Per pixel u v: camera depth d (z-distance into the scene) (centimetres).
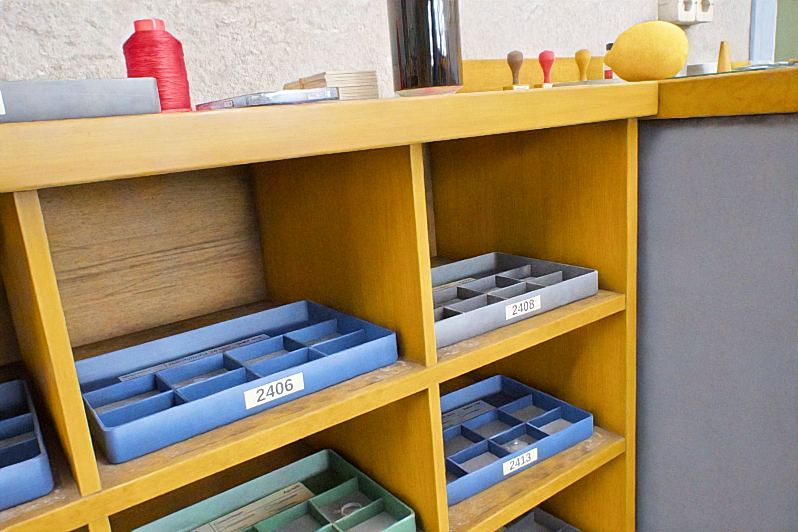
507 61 92.9
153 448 44.3
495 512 63.5
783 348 63.6
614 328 73.4
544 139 76.0
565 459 71.8
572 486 84.2
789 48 299.1
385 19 87.7
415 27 54.8
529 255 81.9
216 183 75.7
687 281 70.6
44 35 64.2
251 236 79.3
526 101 54.3
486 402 86.5
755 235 63.6
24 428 48.0
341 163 59.9
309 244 68.8
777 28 301.5
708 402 71.5
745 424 68.5
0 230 51.0
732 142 63.5
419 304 54.3
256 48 77.4
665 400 76.1
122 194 69.6
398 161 52.5
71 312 68.3
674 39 73.6
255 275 80.4
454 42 56.1
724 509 72.7
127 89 43.8
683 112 64.9
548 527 86.9
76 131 34.3
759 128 61.2
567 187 74.7
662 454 78.0
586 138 71.1
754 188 62.7
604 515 80.6
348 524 61.9
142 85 44.4
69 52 65.7
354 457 70.6
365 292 61.2
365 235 59.1
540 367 84.5
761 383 66.2
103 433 42.6
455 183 90.8
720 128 64.2
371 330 59.5
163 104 58.2
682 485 76.6
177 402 49.7
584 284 69.8
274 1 77.9
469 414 83.4
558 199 76.1
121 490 40.8
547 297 66.6
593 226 72.8
